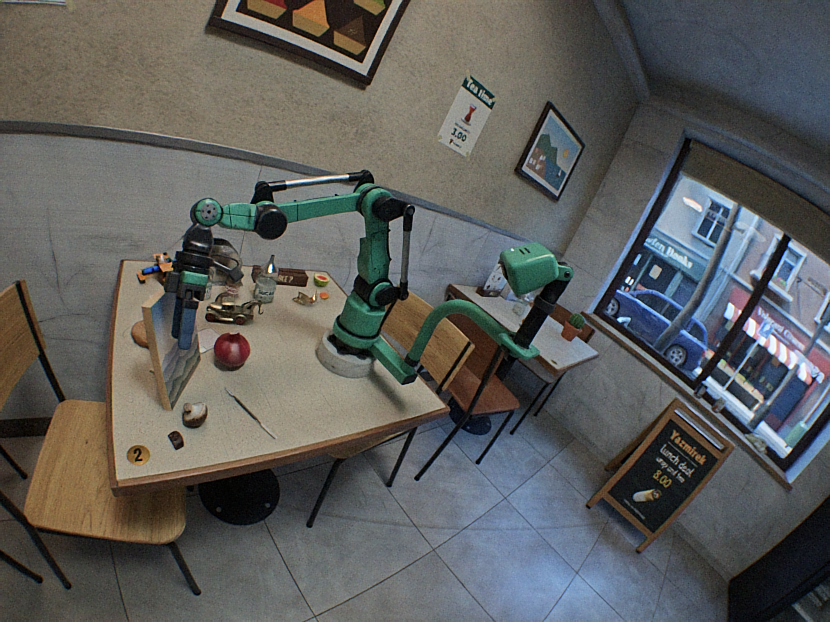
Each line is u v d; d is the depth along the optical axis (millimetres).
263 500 1075
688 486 1406
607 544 1469
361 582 958
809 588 618
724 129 1404
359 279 709
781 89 876
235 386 585
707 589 1251
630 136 1962
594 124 1698
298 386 664
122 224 690
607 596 1150
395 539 1168
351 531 1129
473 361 1286
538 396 1975
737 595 1108
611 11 1081
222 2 500
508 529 1397
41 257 559
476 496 1524
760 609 830
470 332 1285
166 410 462
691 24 978
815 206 1151
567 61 1265
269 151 852
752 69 935
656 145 1833
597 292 2257
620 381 2131
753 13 613
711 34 941
